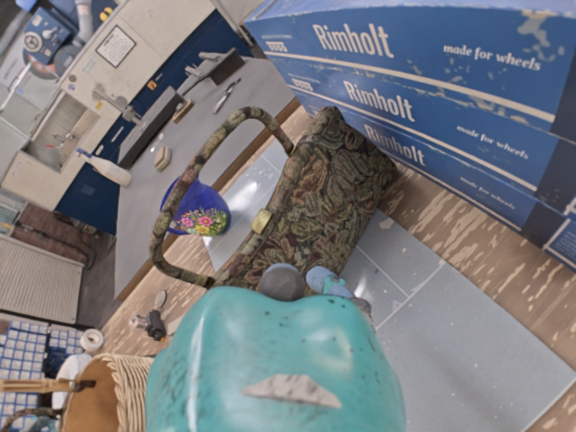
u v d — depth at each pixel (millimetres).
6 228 2890
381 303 272
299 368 50
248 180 525
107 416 280
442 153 237
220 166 610
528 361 174
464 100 162
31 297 2476
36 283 2656
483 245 239
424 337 232
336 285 146
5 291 2248
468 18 111
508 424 161
